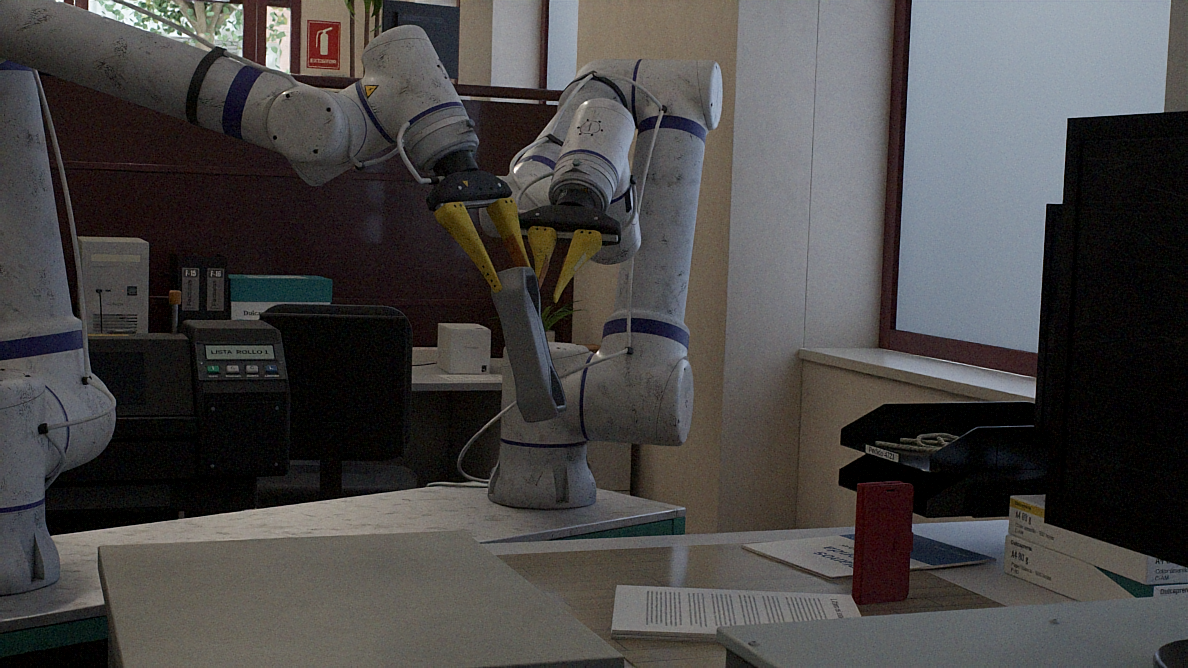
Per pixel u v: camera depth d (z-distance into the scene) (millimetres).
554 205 2310
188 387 3250
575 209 2298
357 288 5343
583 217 2283
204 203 5142
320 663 1483
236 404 3223
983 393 3621
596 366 2770
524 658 1521
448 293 5456
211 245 5161
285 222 5239
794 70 4400
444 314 5457
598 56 5369
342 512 2684
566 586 2003
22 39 2064
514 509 2760
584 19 5504
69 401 2236
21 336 2217
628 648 1733
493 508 2763
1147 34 3512
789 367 4477
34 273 2238
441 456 5422
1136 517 1065
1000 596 2040
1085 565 2014
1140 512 1065
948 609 1952
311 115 2019
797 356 4483
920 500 2317
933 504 2200
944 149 4283
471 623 1640
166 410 3201
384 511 2704
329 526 2567
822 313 4499
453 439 5369
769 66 4372
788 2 4375
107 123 5015
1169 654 1022
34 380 2110
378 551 1958
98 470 3151
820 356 4360
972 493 2222
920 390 3903
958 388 3718
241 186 5178
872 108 4496
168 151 5088
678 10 4716
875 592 1968
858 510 1956
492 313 5517
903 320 4479
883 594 1973
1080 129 1118
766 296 4432
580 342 5532
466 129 2153
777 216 4422
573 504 2785
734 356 4413
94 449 2328
